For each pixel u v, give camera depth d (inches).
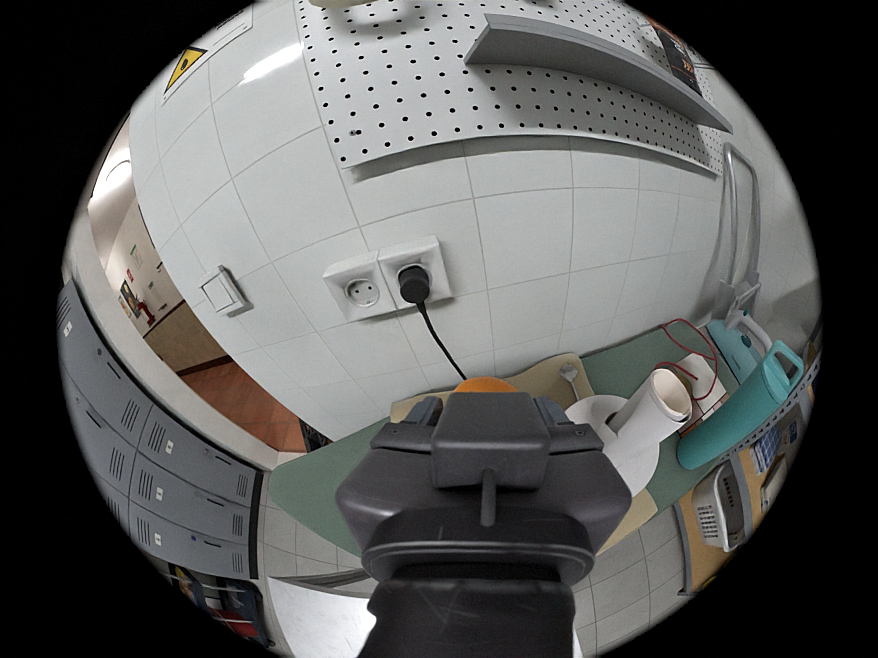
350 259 11.61
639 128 6.42
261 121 5.89
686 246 12.85
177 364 84.96
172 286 55.72
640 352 14.92
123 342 13.09
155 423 17.68
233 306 11.70
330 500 11.55
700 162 6.51
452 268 13.16
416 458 2.91
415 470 2.63
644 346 15.18
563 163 9.32
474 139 8.53
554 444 2.98
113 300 10.70
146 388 18.51
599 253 13.21
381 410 22.66
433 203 10.59
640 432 4.13
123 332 13.30
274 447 50.20
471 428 2.32
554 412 4.45
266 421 57.86
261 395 67.18
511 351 18.60
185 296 10.99
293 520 33.36
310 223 10.28
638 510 6.77
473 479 2.12
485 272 13.55
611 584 11.86
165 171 4.75
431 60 5.02
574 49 2.64
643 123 6.09
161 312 61.15
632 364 14.43
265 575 18.30
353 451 14.48
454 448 2.12
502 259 13.07
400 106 6.55
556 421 4.06
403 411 16.42
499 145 8.76
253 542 25.15
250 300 12.55
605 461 2.26
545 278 14.23
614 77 3.92
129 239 31.50
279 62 3.64
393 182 9.65
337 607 5.27
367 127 7.01
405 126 7.23
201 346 78.99
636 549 15.80
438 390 21.09
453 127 7.44
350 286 11.85
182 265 9.45
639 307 17.24
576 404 8.58
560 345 19.00
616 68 2.95
